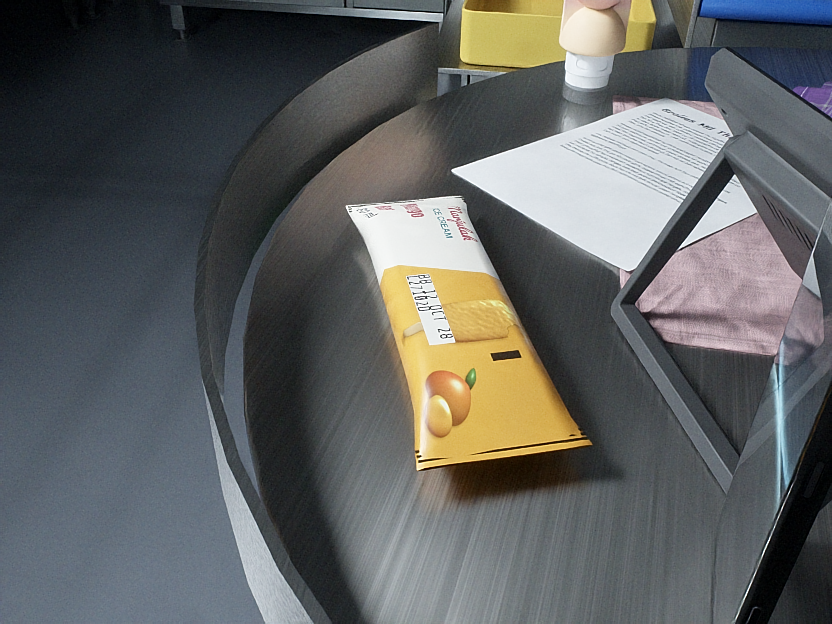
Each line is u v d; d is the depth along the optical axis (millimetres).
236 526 279
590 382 361
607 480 315
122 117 2536
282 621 240
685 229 375
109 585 1193
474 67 840
